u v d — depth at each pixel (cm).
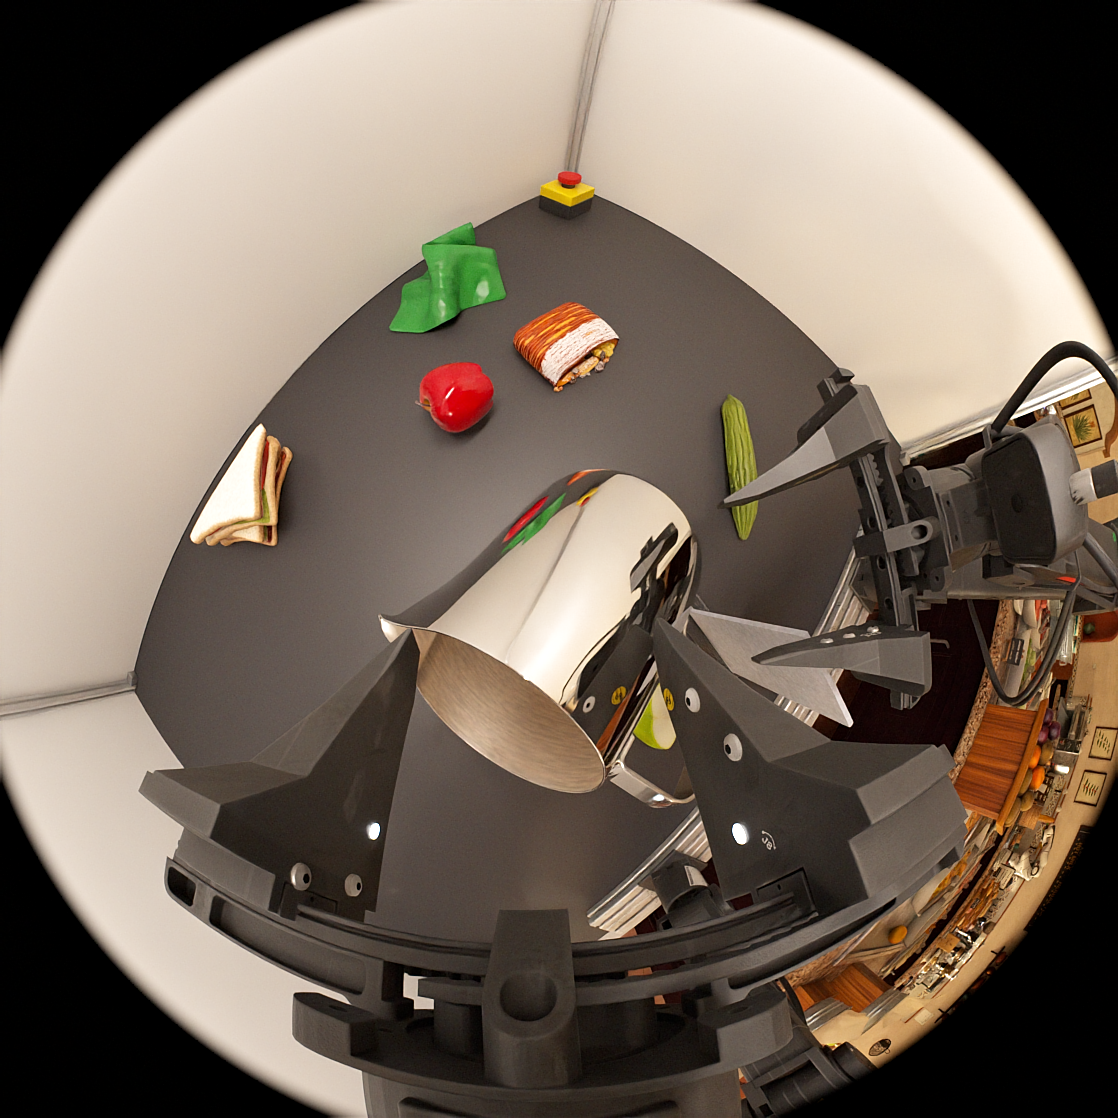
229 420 32.4
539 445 40.2
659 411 42.1
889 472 11.6
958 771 41.1
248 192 11.7
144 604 30.3
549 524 12.2
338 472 37.6
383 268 36.6
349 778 6.2
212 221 11.1
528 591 9.7
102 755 15.8
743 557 41.7
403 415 38.9
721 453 42.6
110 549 20.9
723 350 44.3
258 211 14.8
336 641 36.1
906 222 15.7
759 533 42.3
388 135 17.0
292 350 34.6
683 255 45.8
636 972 113.4
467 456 39.3
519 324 41.3
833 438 12.0
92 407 11.1
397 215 29.9
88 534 16.4
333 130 11.8
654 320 43.5
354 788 6.3
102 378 10.8
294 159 12.2
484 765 36.7
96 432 13.1
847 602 39.9
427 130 19.3
